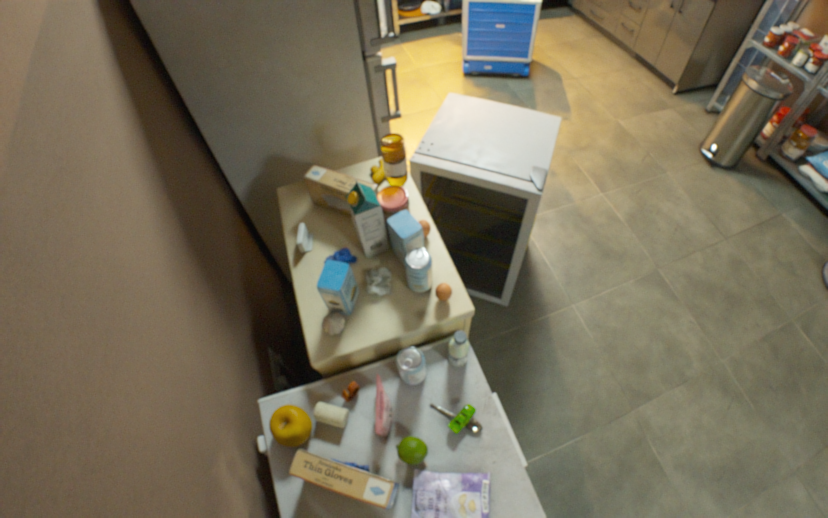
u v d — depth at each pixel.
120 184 0.710
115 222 0.660
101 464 0.441
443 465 0.857
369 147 1.554
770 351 1.766
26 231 0.435
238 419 0.940
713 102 2.762
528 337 1.912
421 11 3.501
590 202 2.364
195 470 0.658
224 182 1.510
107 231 0.627
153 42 0.950
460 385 0.961
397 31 3.530
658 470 1.520
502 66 3.028
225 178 1.541
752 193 2.366
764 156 2.491
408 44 3.517
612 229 2.245
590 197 2.388
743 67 2.774
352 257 1.074
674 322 1.900
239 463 0.848
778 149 2.437
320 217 1.172
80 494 0.389
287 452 0.882
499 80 3.119
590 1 3.474
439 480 0.816
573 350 1.860
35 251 0.443
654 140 2.673
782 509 1.369
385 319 0.983
